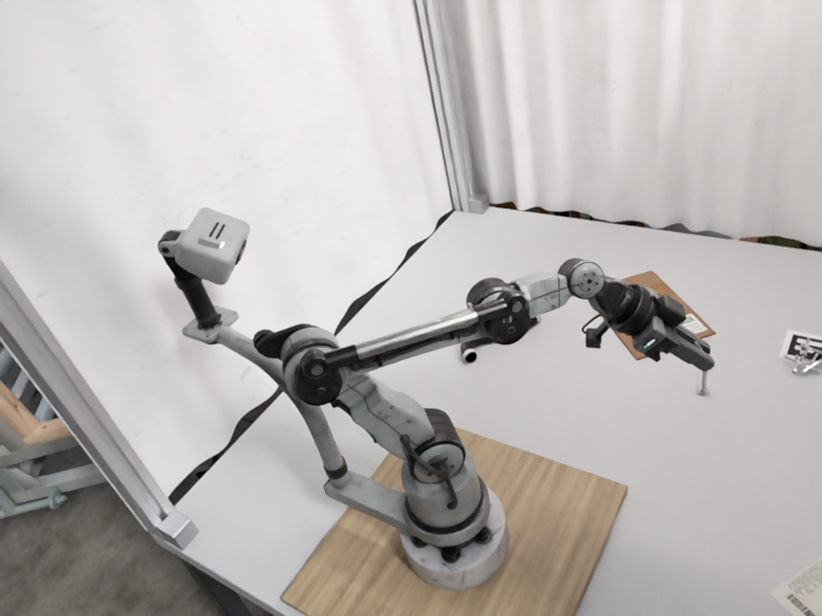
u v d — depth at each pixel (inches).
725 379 41.68
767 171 48.91
